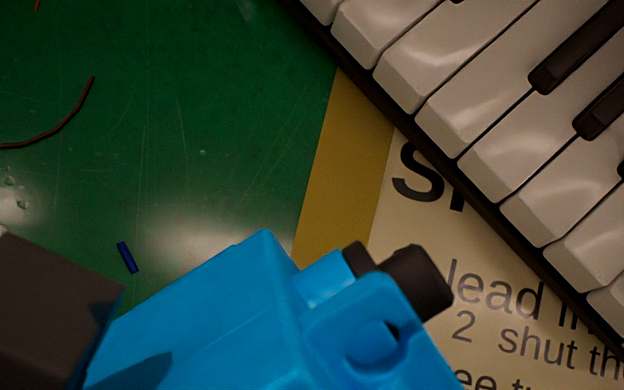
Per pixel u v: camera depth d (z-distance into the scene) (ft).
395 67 0.815
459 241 0.893
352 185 0.887
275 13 0.914
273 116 0.892
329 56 0.898
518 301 0.889
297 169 0.885
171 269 0.848
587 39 0.818
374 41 0.817
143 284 0.842
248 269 0.241
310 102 0.901
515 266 0.896
